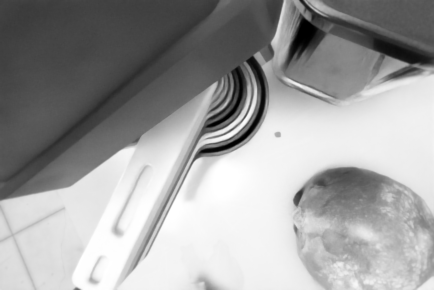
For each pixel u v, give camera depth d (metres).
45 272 1.013
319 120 0.225
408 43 0.098
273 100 0.229
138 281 0.231
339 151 0.223
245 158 0.229
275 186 0.225
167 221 0.231
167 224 0.231
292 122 0.227
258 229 0.225
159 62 0.054
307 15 0.111
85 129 0.063
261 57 0.116
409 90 0.221
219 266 0.226
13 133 0.053
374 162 0.220
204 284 0.210
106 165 0.238
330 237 0.171
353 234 0.164
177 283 0.228
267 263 0.223
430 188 0.215
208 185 0.230
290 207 0.223
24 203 1.034
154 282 0.229
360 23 0.100
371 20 0.100
